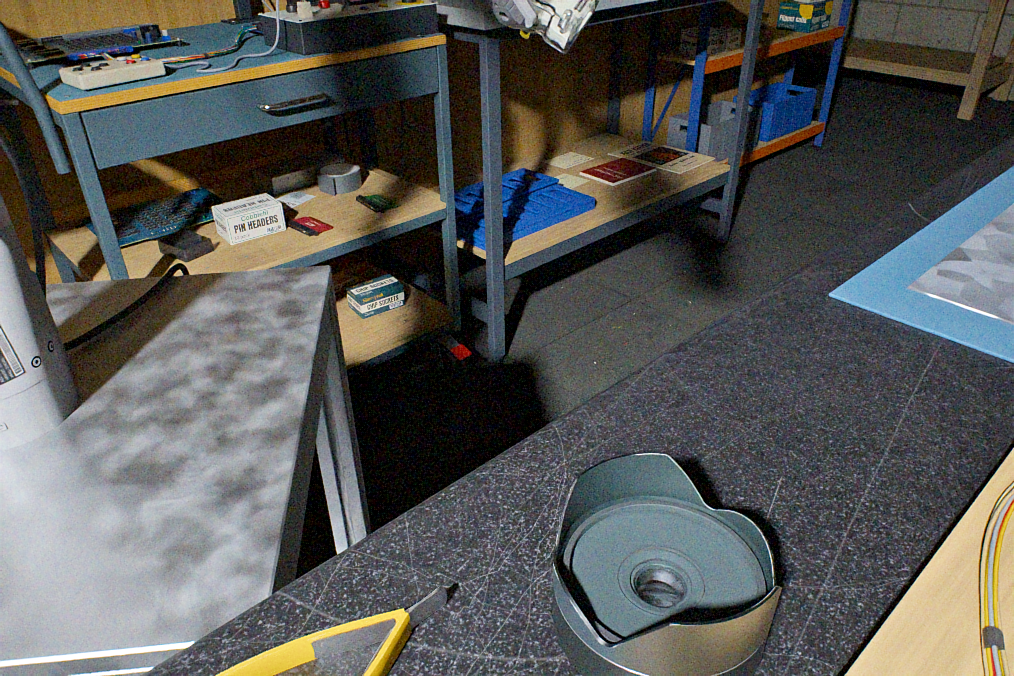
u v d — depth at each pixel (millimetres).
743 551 239
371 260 2291
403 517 292
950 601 239
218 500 461
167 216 1606
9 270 475
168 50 1409
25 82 1093
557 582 223
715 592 228
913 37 4517
